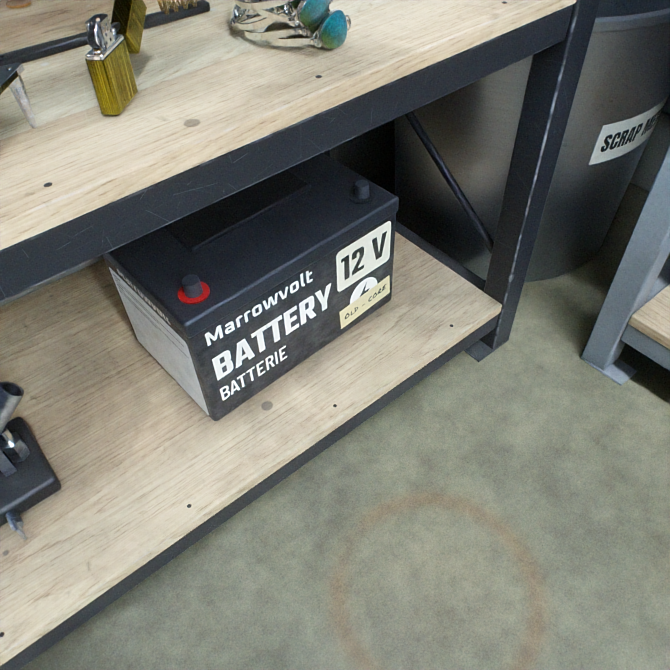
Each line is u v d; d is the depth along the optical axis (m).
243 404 0.739
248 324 0.660
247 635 0.658
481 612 0.667
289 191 0.723
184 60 0.462
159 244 0.676
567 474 0.775
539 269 0.992
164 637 0.659
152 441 0.708
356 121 0.465
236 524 0.743
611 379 0.872
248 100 0.417
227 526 0.742
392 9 0.517
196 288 0.609
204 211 0.701
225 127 0.394
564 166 0.839
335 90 0.431
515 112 0.787
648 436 0.809
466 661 0.635
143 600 0.686
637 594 0.675
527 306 0.975
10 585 0.601
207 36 0.490
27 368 0.787
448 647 0.645
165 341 0.691
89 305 0.862
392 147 1.215
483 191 0.892
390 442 0.814
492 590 0.682
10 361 0.796
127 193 0.372
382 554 0.713
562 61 0.595
